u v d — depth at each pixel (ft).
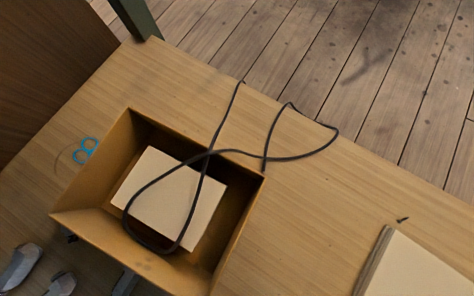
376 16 2.233
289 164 1.101
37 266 0.960
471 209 1.036
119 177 1.066
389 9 2.262
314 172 1.089
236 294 0.928
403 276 0.887
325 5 2.277
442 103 1.930
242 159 1.109
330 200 1.048
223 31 2.171
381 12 2.250
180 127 1.162
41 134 1.149
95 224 0.848
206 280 0.872
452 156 1.782
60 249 0.981
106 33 1.356
